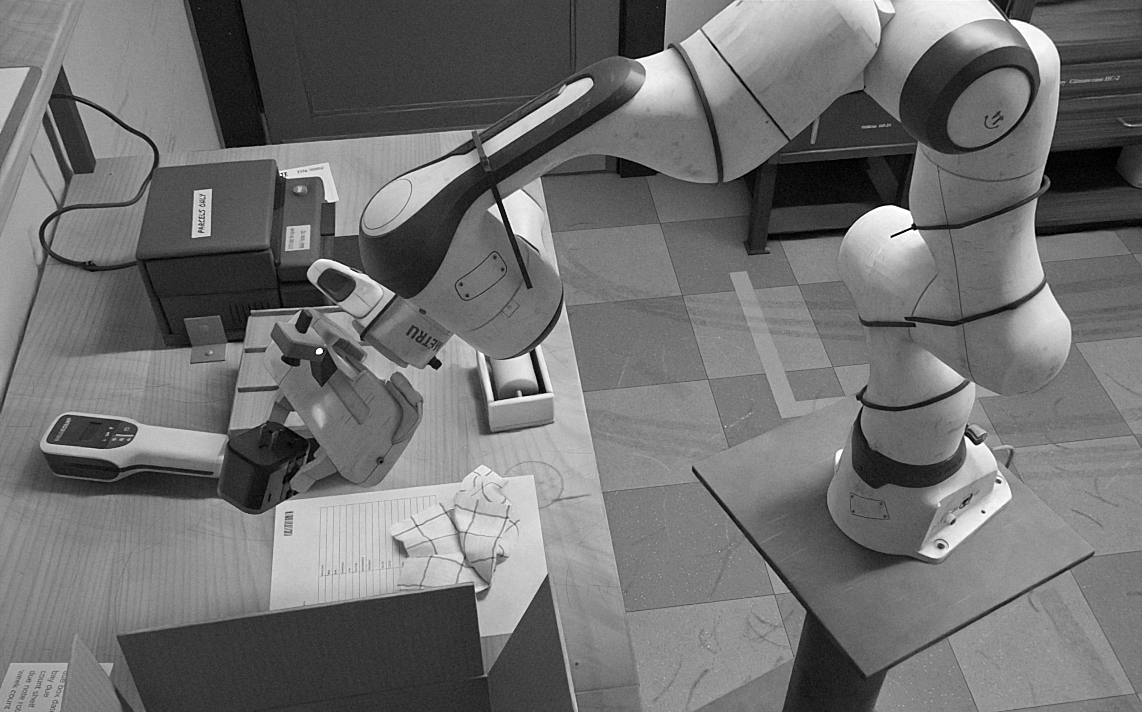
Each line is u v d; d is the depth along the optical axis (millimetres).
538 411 1398
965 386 1213
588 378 2743
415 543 1270
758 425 2635
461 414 1431
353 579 1253
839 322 2886
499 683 929
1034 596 2304
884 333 1186
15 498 1335
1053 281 3000
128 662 879
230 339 1520
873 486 1299
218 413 1432
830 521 1376
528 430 1412
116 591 1243
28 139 834
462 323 914
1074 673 2180
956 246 1041
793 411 2664
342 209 1732
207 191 1498
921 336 1137
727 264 3048
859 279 1179
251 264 1439
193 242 1423
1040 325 1062
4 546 1286
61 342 1523
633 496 2486
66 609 1227
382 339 985
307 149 1846
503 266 900
